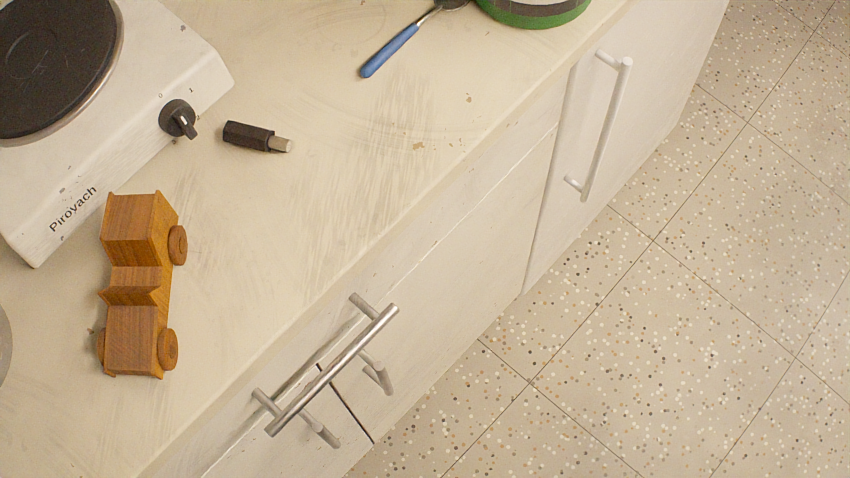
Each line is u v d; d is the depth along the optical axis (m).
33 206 0.589
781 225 1.596
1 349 0.572
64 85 0.624
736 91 1.744
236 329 0.602
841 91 1.742
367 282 0.744
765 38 1.811
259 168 0.662
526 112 0.782
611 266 1.571
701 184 1.643
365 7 0.733
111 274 0.586
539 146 0.900
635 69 1.027
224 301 0.612
